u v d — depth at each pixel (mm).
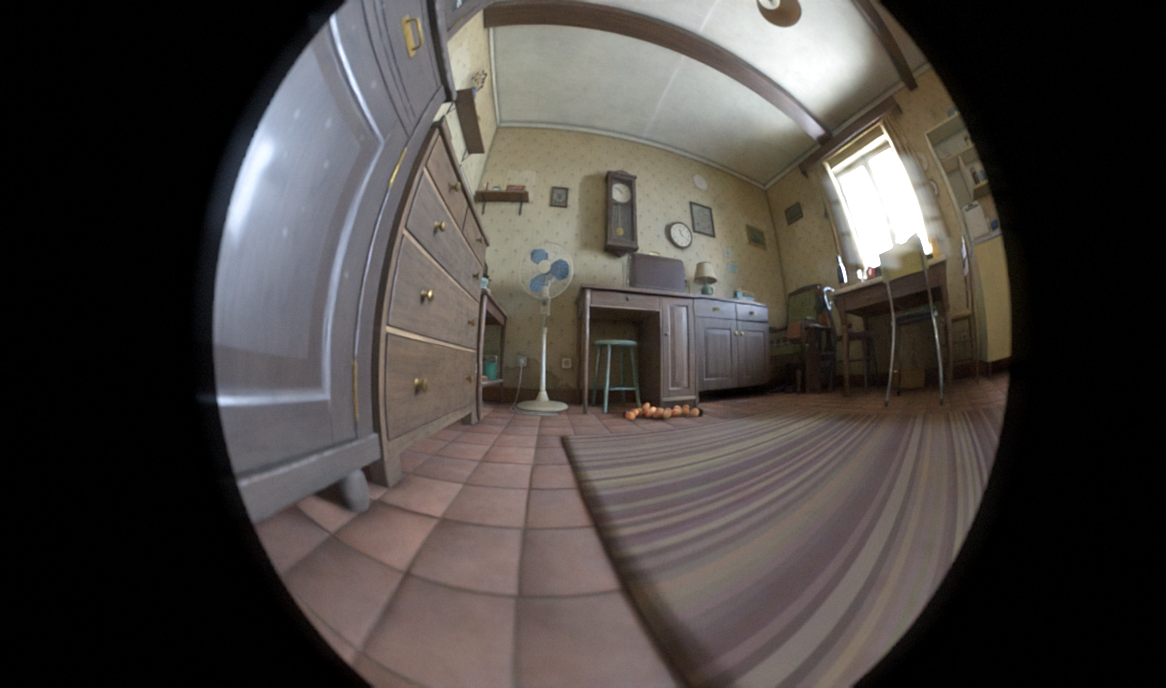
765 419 1101
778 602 140
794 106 1398
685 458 710
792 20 488
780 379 2559
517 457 706
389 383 390
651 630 155
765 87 1334
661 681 84
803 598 126
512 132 2094
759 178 2804
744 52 1155
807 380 1810
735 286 2519
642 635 148
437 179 521
